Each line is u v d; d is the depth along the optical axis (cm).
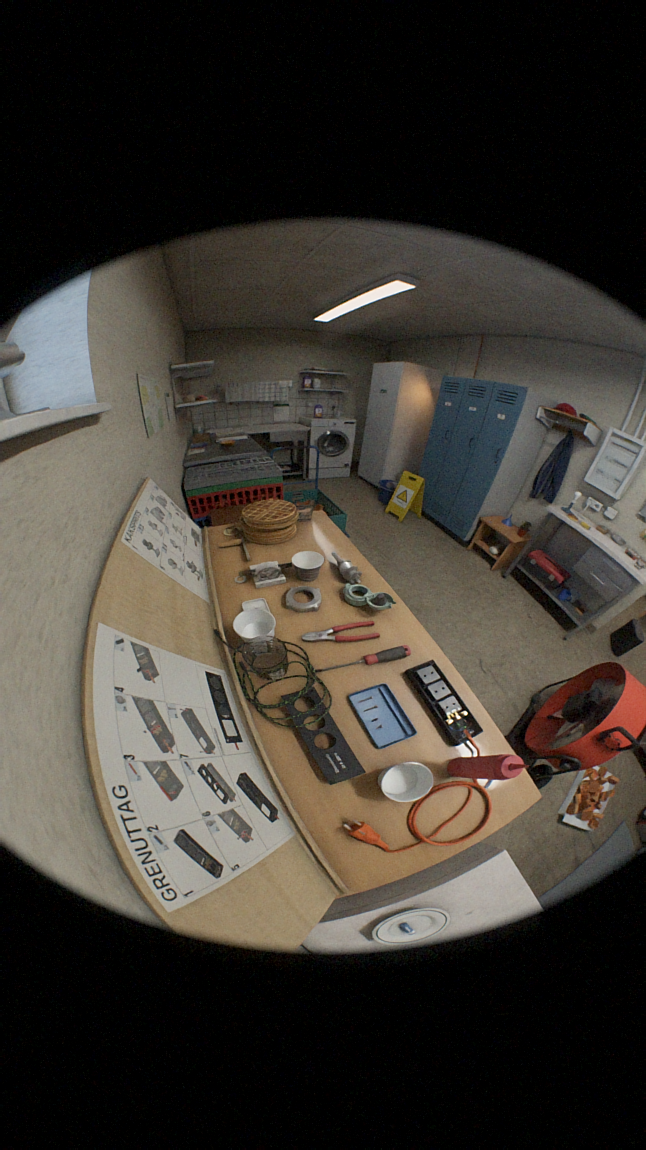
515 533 192.2
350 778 36.5
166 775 20.1
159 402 79.7
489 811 27.5
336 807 31.6
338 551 85.0
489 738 41.5
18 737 8.5
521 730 105.8
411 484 239.8
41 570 19.2
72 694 18.3
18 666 12.4
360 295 78.3
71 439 23.8
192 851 12.2
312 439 291.1
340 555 83.6
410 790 33.5
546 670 139.5
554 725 99.4
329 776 35.4
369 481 343.7
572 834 44.1
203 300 75.2
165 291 39.2
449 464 209.0
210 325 137.8
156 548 52.9
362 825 27.1
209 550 81.8
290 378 245.8
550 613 180.2
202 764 26.5
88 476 31.2
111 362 28.3
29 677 13.2
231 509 152.8
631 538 112.9
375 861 21.8
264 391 236.8
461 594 191.5
